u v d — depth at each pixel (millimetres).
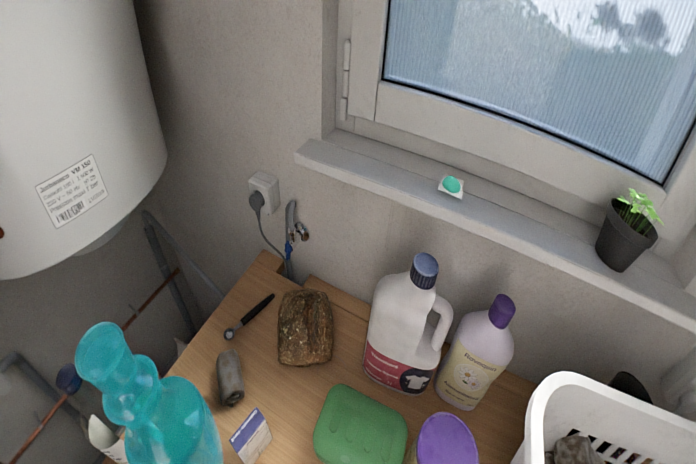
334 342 655
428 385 595
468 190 476
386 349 510
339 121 597
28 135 300
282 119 582
